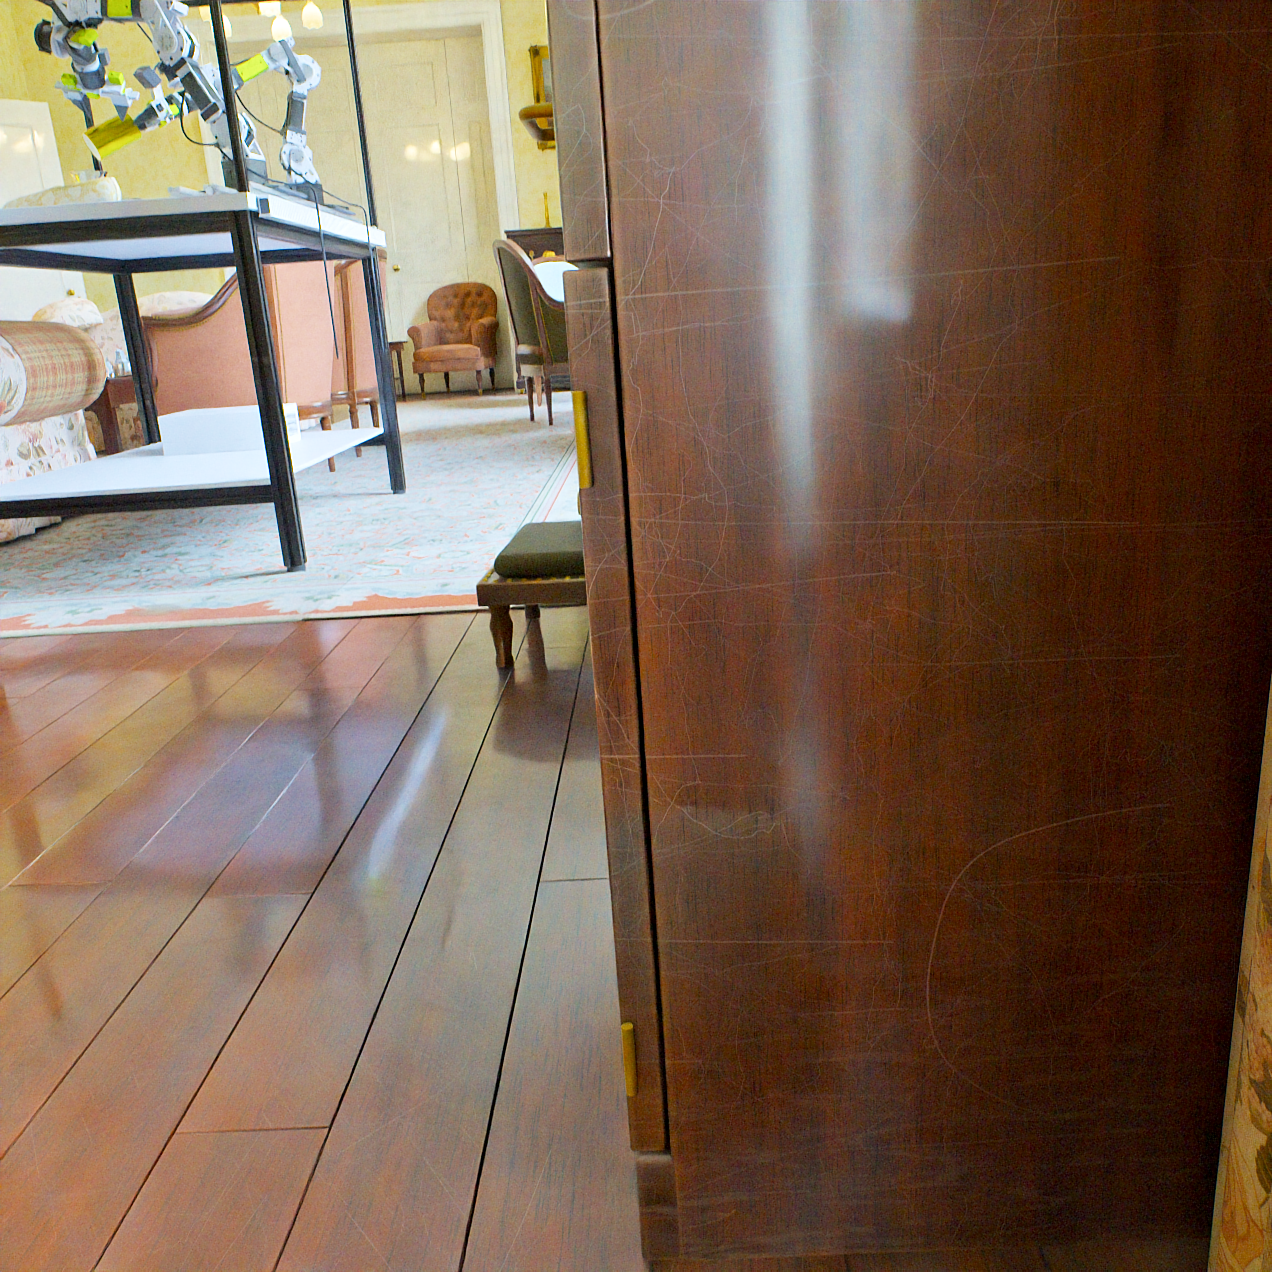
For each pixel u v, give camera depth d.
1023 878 0.579
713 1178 0.639
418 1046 0.870
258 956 1.012
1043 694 0.548
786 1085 0.619
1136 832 0.570
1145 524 0.522
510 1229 0.689
